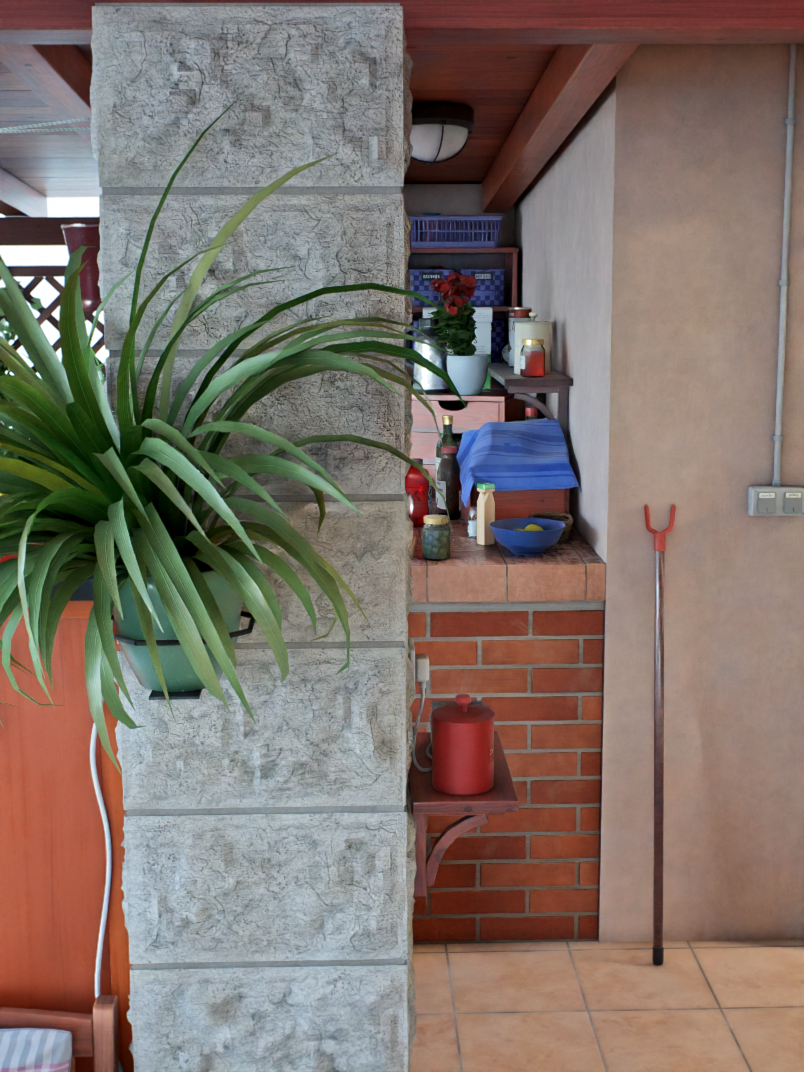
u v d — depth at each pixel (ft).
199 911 7.543
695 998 11.764
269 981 7.652
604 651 12.307
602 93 12.130
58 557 5.907
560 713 12.397
